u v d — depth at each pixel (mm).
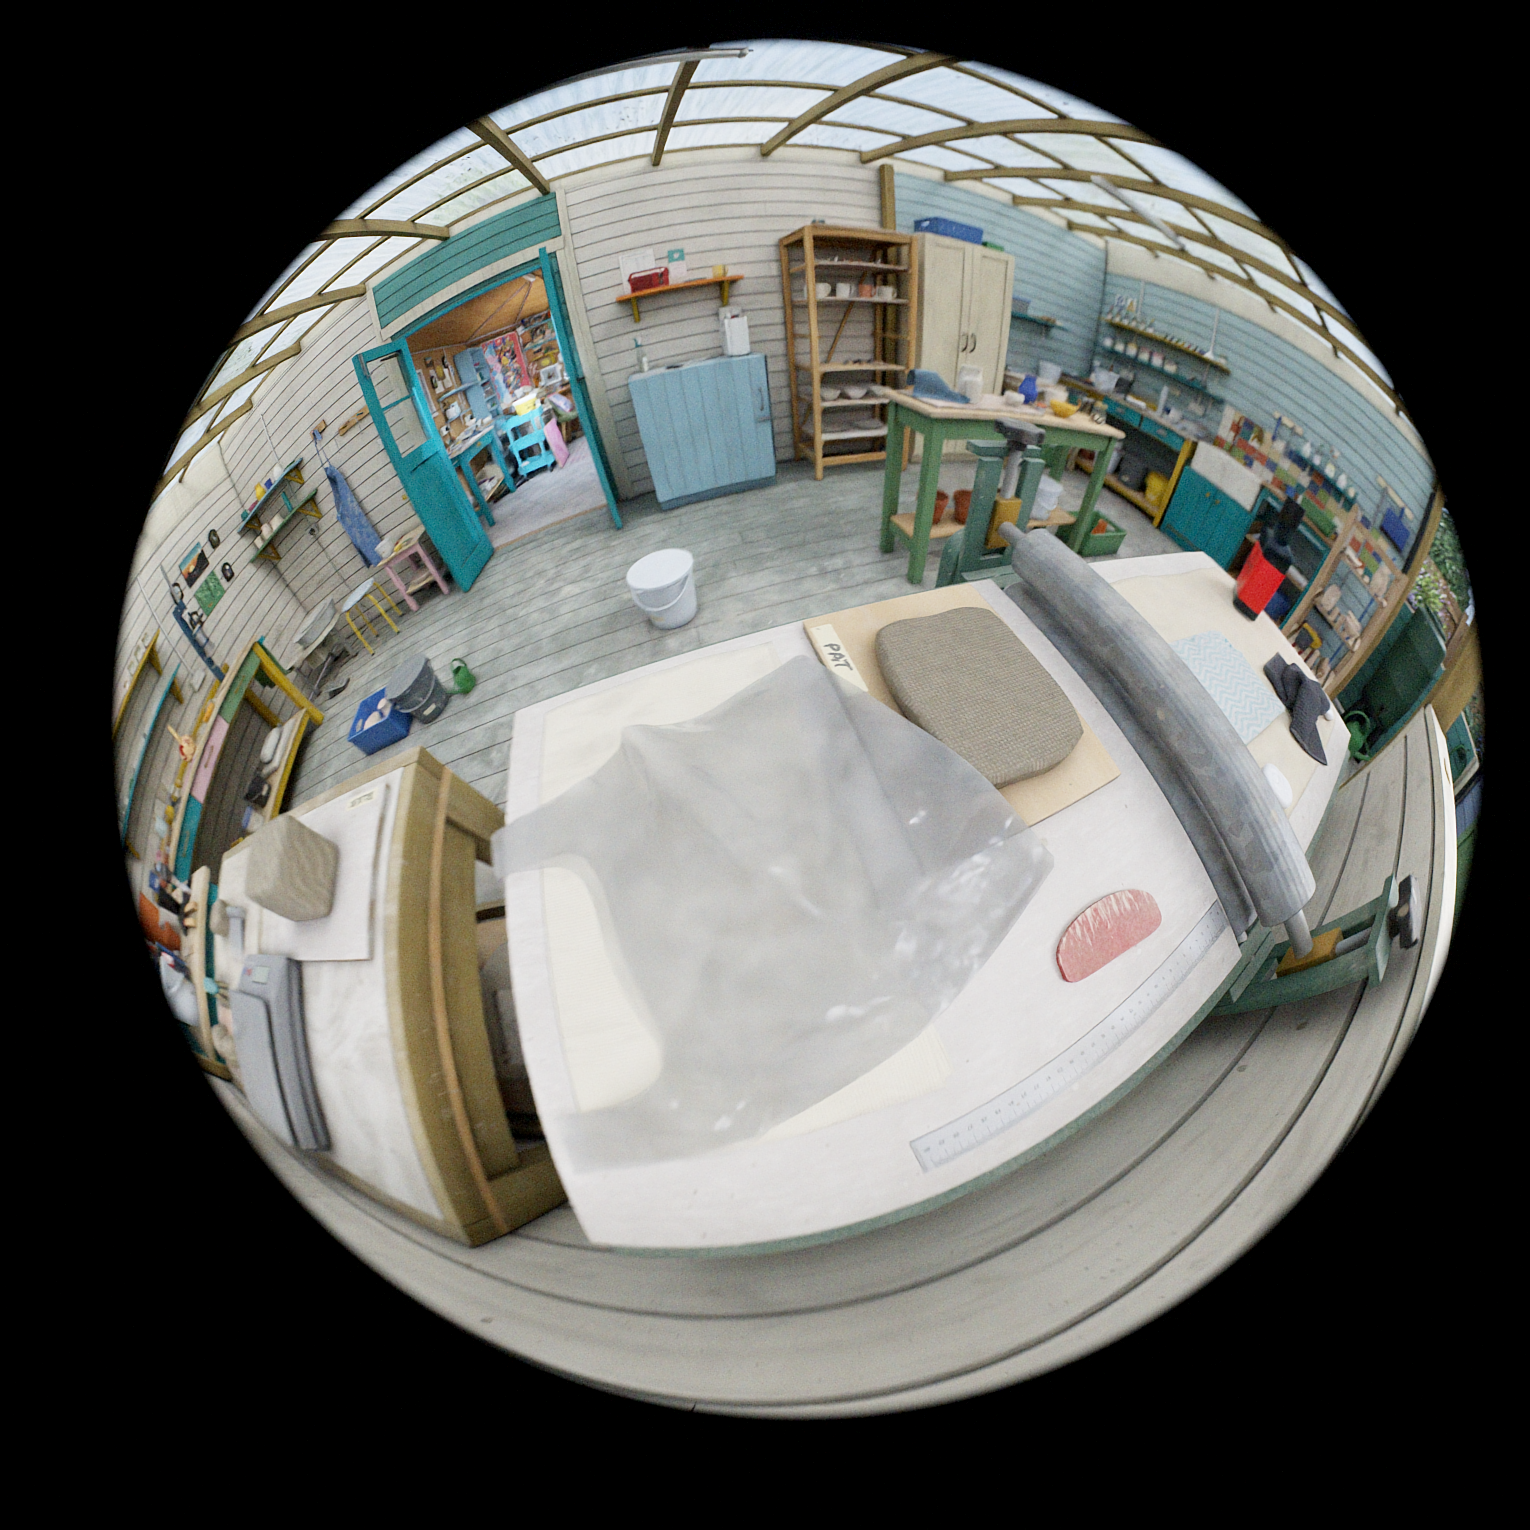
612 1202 133
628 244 1141
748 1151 166
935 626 352
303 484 1097
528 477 3528
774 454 2290
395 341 846
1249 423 1206
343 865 303
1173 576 464
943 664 326
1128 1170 113
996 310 1684
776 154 754
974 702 302
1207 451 1505
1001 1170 150
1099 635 321
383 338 795
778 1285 113
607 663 1609
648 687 370
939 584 536
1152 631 285
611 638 1698
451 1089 230
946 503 1601
